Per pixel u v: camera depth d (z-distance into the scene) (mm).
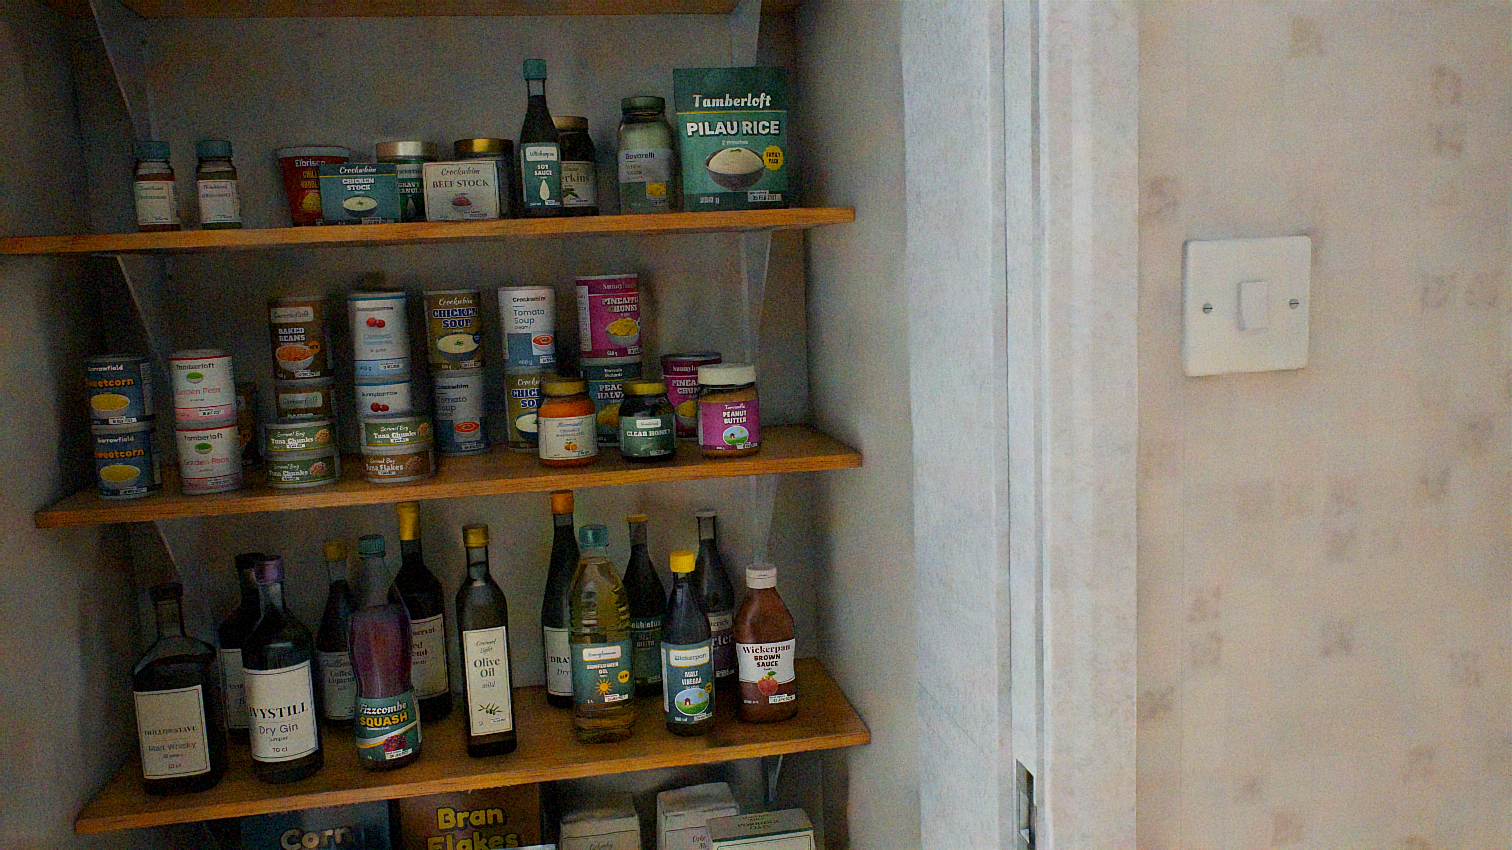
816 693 1656
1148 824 806
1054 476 749
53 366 1397
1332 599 807
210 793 1418
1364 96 762
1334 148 763
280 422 1433
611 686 1499
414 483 1391
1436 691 832
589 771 1460
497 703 1479
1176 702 797
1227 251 750
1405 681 826
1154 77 735
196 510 1338
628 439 1461
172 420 1604
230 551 1640
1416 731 834
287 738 1425
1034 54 720
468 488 1388
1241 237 760
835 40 1473
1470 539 820
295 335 1513
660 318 1701
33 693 1285
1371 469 799
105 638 1501
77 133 1522
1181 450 773
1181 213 751
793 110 1695
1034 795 790
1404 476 804
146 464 1379
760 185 1459
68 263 1464
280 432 1385
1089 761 774
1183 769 805
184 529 1575
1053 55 712
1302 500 793
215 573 1640
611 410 1600
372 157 1604
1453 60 770
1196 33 736
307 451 1393
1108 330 735
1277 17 744
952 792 958
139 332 1582
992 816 837
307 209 1499
